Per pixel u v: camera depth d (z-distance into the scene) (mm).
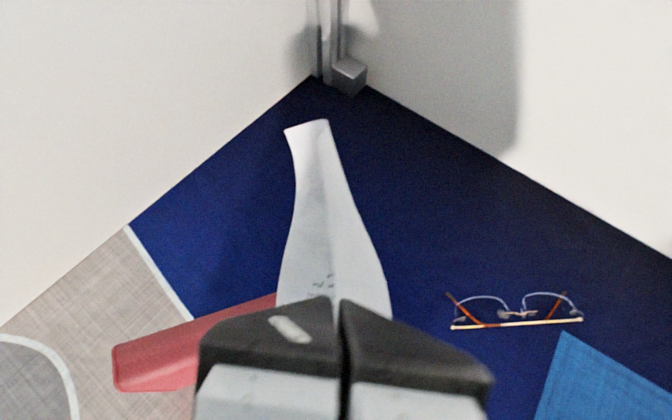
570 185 413
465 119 444
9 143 256
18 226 298
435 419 56
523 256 392
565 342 349
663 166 332
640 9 263
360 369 62
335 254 122
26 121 257
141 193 388
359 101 498
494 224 411
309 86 510
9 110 245
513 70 359
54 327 343
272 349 62
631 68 293
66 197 318
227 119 432
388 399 59
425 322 355
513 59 351
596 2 277
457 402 61
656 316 364
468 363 68
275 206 414
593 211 419
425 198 425
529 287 375
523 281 378
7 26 218
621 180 368
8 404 311
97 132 306
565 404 323
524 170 441
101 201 351
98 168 327
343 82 488
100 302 356
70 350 333
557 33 310
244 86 422
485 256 391
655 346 350
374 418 54
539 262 389
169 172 404
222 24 346
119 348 241
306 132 260
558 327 356
